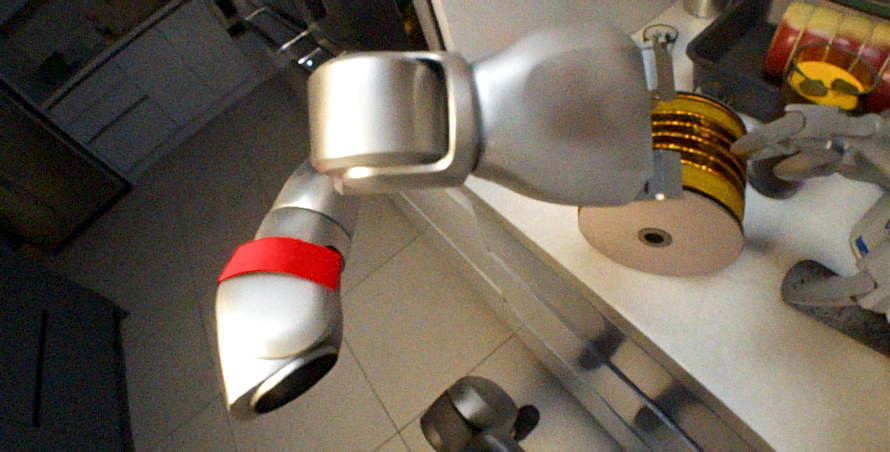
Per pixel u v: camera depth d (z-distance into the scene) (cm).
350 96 13.1
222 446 132.9
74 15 233.9
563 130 14.6
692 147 26.2
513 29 41.6
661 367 36.2
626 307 33.7
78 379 134.9
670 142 26.9
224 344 18.7
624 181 15.3
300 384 21.9
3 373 104.8
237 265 20.8
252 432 132.8
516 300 77.1
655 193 17.7
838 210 31.0
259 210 206.5
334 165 14.0
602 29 15.1
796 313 28.1
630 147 15.0
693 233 27.0
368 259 162.2
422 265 151.7
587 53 14.6
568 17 45.4
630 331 34.3
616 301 34.3
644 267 34.3
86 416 126.7
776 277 30.3
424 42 36.4
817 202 32.3
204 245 205.5
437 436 51.4
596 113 14.8
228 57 273.7
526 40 14.7
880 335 22.1
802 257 30.3
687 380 30.1
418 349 132.1
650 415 50.0
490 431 44.5
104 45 235.6
